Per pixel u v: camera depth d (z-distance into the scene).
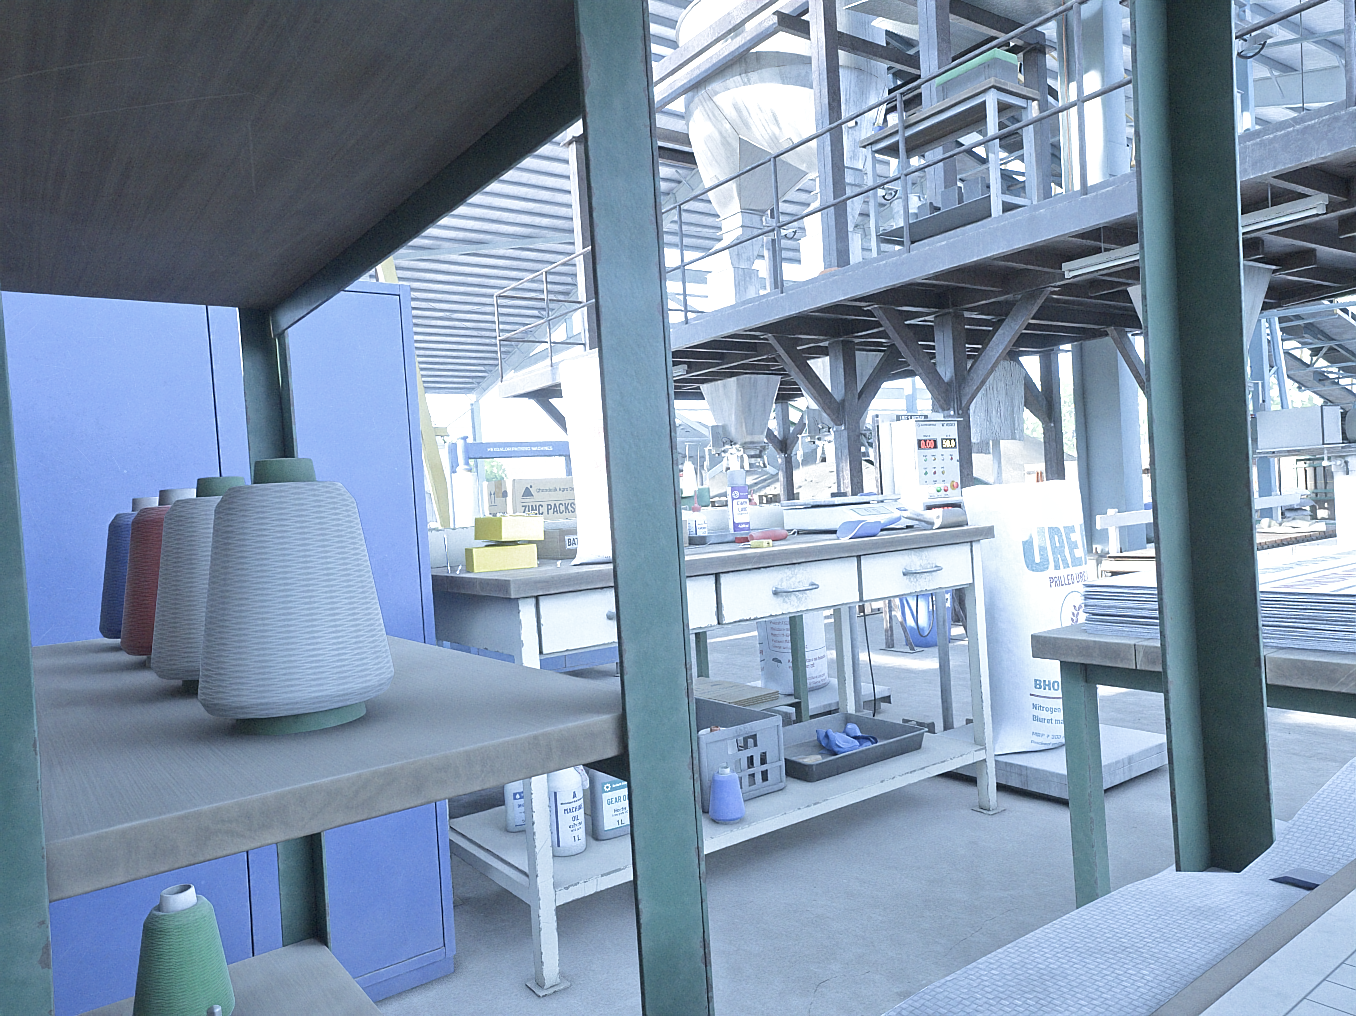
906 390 12.267
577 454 2.210
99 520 1.712
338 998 0.903
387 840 1.999
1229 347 0.571
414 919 2.030
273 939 1.866
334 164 0.623
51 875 0.313
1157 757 3.084
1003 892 2.306
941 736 3.007
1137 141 0.572
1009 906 2.230
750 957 2.061
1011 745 3.049
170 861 0.333
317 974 0.954
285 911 1.026
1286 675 1.261
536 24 0.460
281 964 0.981
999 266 5.968
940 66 6.515
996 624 3.084
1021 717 3.054
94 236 0.745
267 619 0.435
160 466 1.769
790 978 1.963
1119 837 2.610
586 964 2.079
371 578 0.479
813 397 7.324
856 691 3.924
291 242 0.788
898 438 5.726
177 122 0.548
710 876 2.508
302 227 0.750
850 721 3.105
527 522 2.232
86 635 1.697
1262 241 5.793
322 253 0.824
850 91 8.948
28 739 0.306
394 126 0.568
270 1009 0.894
